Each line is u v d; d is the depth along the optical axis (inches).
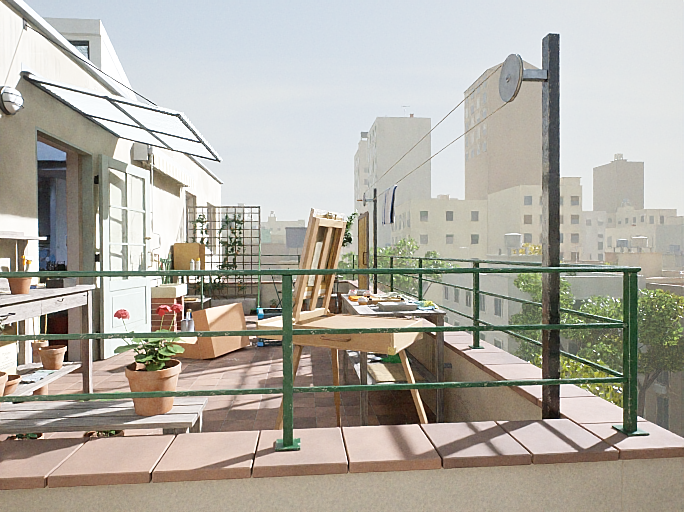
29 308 103.49
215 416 118.33
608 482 49.28
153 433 107.41
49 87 144.62
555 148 59.41
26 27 136.12
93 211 179.88
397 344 69.56
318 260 83.18
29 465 45.75
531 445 49.89
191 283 321.27
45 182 379.29
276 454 47.95
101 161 179.53
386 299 122.27
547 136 59.60
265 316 227.19
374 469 46.23
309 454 47.91
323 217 79.43
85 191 178.74
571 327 52.59
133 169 203.03
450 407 106.60
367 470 46.17
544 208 60.44
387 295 141.14
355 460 46.47
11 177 129.00
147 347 57.69
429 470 47.54
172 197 290.78
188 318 239.59
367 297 126.46
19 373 120.57
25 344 130.25
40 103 143.63
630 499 49.52
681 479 50.02
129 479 44.13
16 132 131.40
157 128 170.81
